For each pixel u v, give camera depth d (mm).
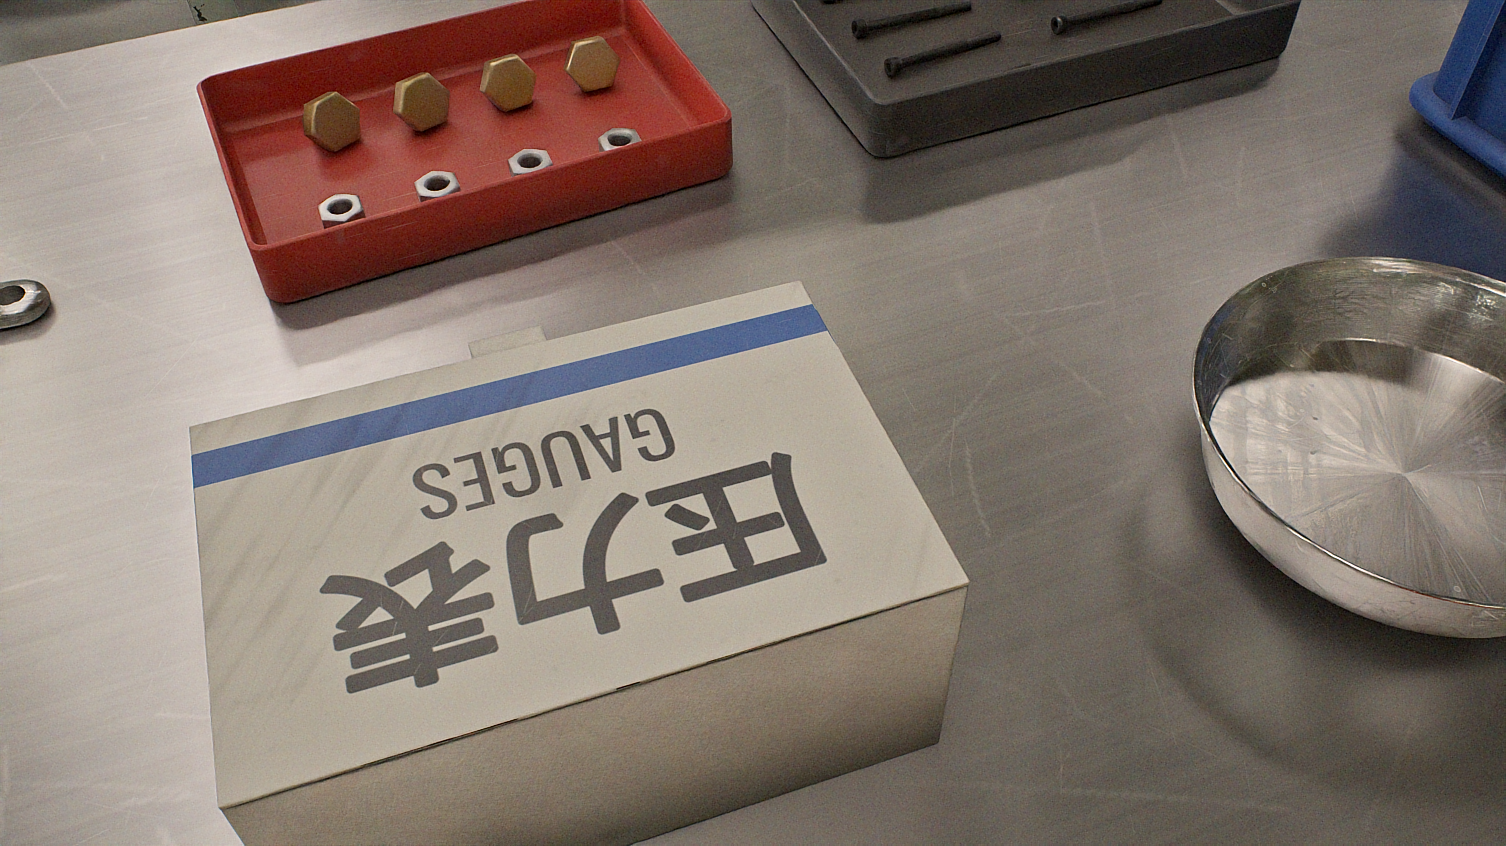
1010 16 647
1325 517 423
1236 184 561
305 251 500
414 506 342
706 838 364
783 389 370
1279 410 455
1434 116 571
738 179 567
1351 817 366
